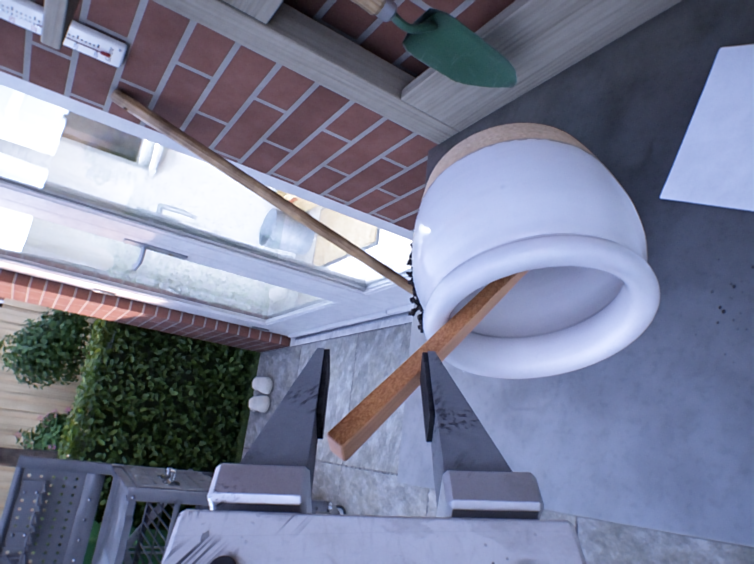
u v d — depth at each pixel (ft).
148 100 3.014
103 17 2.421
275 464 0.485
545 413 1.742
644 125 1.720
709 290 1.413
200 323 9.469
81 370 10.847
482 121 2.452
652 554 3.951
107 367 10.030
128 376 10.372
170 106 3.047
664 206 1.587
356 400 7.886
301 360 9.767
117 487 6.911
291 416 0.541
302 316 8.587
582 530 4.461
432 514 5.963
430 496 6.067
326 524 0.411
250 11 2.020
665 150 1.633
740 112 1.463
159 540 8.354
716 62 1.561
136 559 7.042
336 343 8.849
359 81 2.323
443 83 2.266
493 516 0.450
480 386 2.016
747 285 1.338
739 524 1.213
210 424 11.159
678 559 3.795
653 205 1.618
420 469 2.166
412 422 2.289
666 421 1.415
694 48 1.641
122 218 5.452
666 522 1.345
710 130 1.523
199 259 6.350
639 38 1.829
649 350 1.507
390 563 0.386
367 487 7.094
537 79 2.172
